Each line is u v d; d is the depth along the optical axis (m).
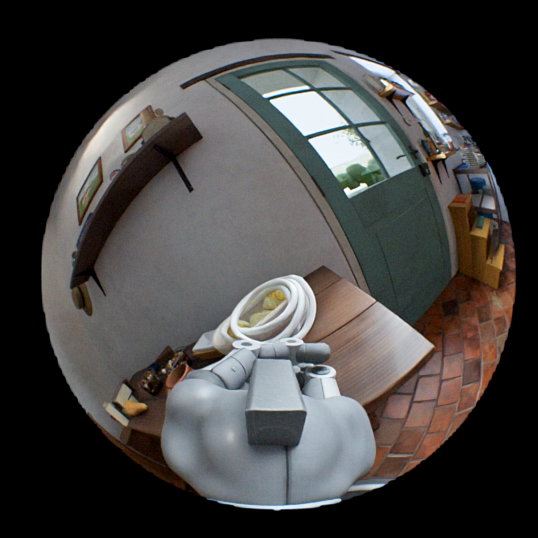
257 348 0.126
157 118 0.289
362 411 0.054
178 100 0.375
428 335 0.708
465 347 0.386
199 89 0.370
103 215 0.387
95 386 0.416
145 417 0.239
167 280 0.649
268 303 0.390
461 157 0.514
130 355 0.744
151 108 0.331
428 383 0.456
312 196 0.624
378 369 0.168
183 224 0.599
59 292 0.388
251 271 0.674
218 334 0.380
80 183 0.345
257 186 0.592
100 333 0.682
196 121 0.461
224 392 0.056
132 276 0.623
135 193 0.498
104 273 0.591
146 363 0.765
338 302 0.363
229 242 0.638
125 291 0.636
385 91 0.331
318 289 0.469
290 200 0.617
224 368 0.086
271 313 0.315
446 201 0.656
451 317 0.632
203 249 0.634
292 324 0.279
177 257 0.630
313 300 0.315
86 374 0.389
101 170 0.396
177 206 0.576
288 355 0.135
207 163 0.542
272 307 0.382
